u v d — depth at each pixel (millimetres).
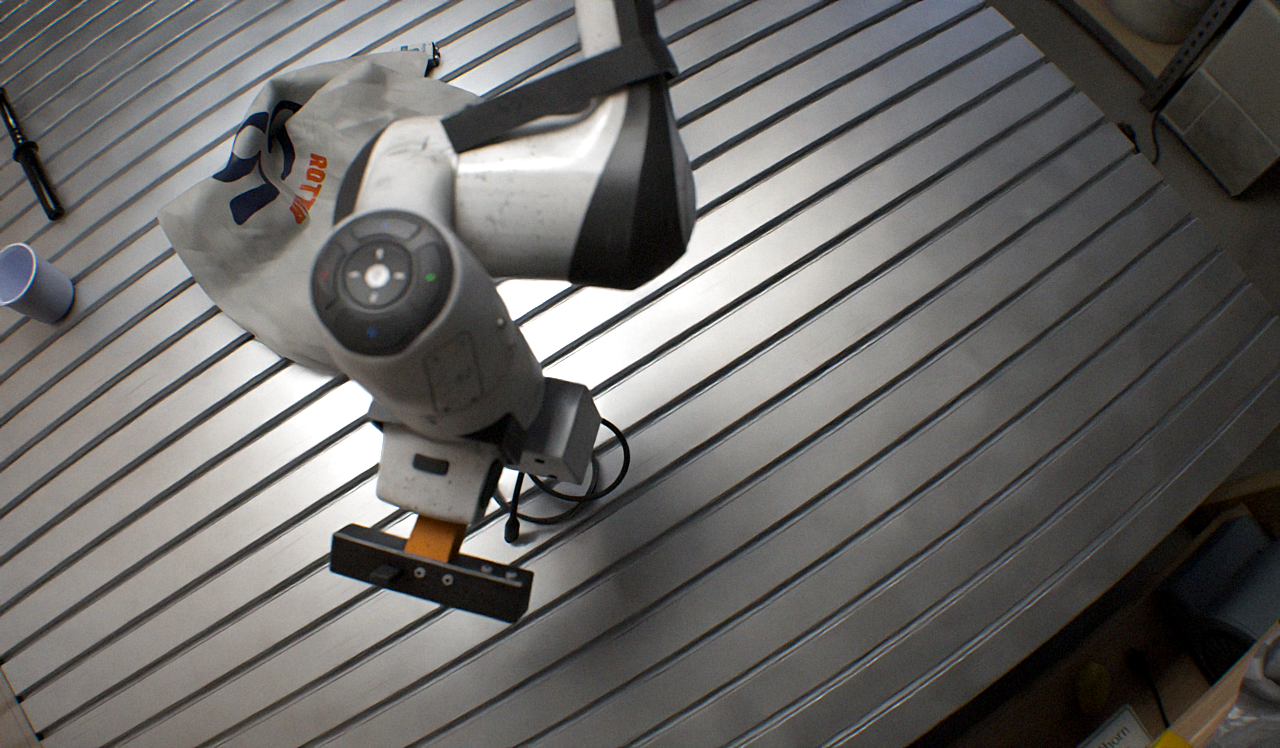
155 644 760
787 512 774
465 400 461
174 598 785
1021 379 797
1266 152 1520
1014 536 755
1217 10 1423
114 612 770
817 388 805
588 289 842
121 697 744
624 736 723
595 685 738
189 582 777
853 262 838
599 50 447
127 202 905
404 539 565
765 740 716
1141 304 812
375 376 418
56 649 759
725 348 820
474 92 913
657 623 751
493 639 765
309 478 802
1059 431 781
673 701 731
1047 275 838
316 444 812
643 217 450
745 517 775
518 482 722
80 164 924
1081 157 862
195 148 916
